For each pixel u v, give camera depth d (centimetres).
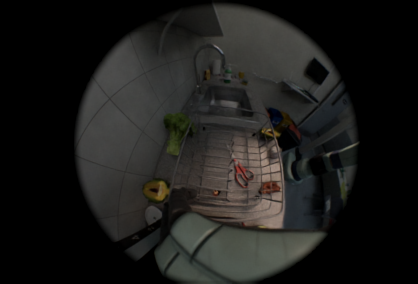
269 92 102.5
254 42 41.3
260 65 67.8
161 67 18.0
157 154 28.8
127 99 11.3
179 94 37.7
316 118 92.0
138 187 17.3
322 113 73.6
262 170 28.4
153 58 12.5
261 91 105.7
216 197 22.0
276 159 30.5
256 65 69.6
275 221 17.6
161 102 25.9
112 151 9.4
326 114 68.3
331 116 61.8
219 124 36.1
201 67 56.6
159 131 28.7
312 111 93.4
